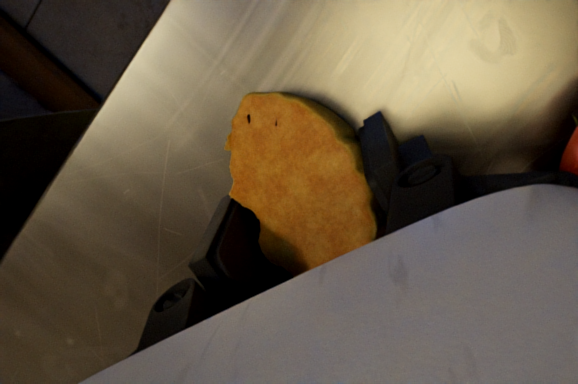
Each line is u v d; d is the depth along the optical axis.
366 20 0.140
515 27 0.133
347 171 0.121
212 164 0.161
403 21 0.138
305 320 0.059
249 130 0.133
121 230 0.175
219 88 0.154
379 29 0.140
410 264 0.058
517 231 0.053
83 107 1.090
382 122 0.125
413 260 0.058
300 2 0.143
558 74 0.133
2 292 0.193
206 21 0.150
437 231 0.062
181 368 0.066
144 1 1.115
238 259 0.124
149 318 0.109
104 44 1.161
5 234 0.923
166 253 0.173
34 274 0.188
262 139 0.131
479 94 0.139
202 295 0.112
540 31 0.132
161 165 0.165
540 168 0.140
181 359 0.068
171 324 0.101
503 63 0.136
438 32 0.137
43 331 0.194
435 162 0.098
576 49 0.131
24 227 0.184
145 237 0.173
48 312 0.191
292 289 0.070
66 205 0.177
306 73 0.147
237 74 0.152
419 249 0.060
